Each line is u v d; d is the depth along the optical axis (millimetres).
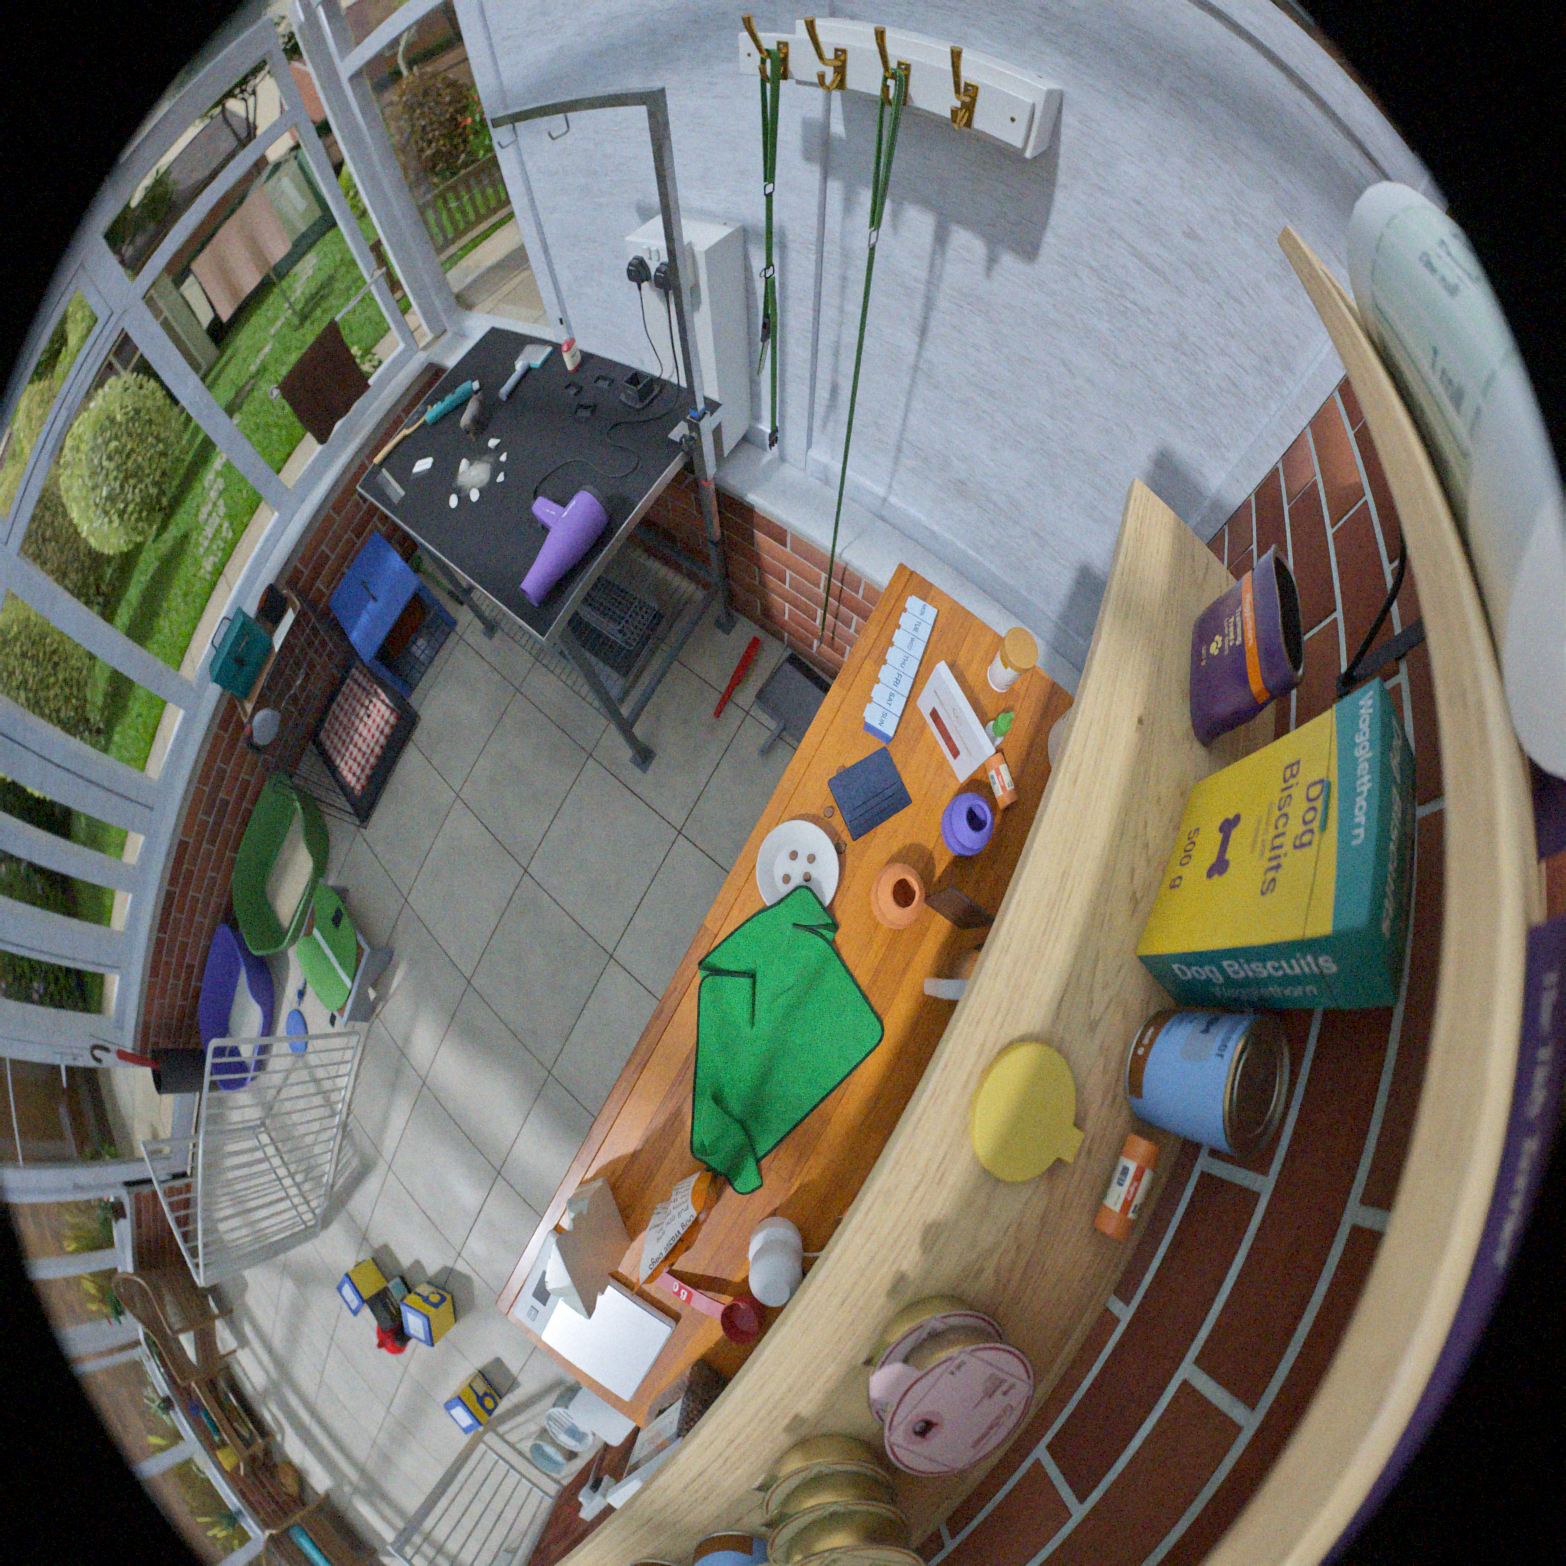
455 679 1731
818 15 291
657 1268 449
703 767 1640
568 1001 1495
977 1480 215
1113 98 215
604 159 643
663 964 1518
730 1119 585
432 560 1340
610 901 1558
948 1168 279
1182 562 371
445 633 1771
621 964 1519
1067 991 299
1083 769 329
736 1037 622
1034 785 688
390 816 1626
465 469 960
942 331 681
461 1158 1377
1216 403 434
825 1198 582
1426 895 113
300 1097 1123
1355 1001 126
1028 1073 279
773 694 1682
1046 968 303
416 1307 1097
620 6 320
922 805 684
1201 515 570
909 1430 182
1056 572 920
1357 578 225
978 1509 193
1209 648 320
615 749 1658
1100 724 336
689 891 1562
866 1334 255
